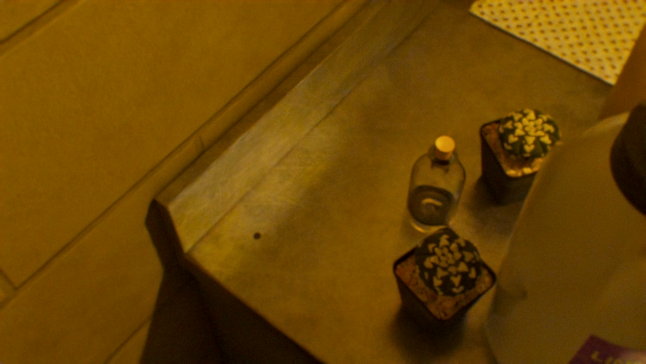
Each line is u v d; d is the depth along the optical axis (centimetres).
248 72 66.1
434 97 82.3
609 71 84.1
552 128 67.2
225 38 60.3
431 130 79.6
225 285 68.8
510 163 68.5
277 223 72.7
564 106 81.6
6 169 47.8
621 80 65.0
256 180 74.8
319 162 77.0
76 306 63.4
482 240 71.7
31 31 43.4
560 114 80.9
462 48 86.7
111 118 53.8
